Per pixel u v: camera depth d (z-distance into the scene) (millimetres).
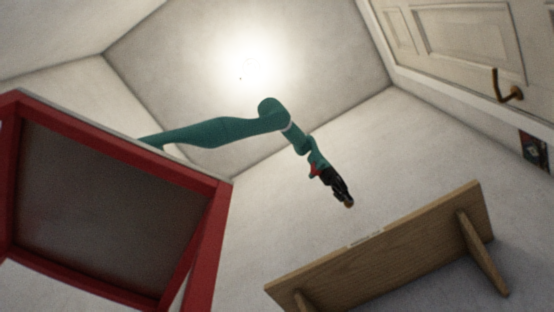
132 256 597
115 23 1472
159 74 1931
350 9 1830
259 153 2237
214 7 1776
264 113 965
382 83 2058
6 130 431
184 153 2197
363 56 1967
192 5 1760
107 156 494
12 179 486
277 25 1848
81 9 1023
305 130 2178
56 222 549
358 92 2076
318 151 1210
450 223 761
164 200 541
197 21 1804
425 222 752
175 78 1951
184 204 547
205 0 1753
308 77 2007
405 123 1576
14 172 485
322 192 1485
